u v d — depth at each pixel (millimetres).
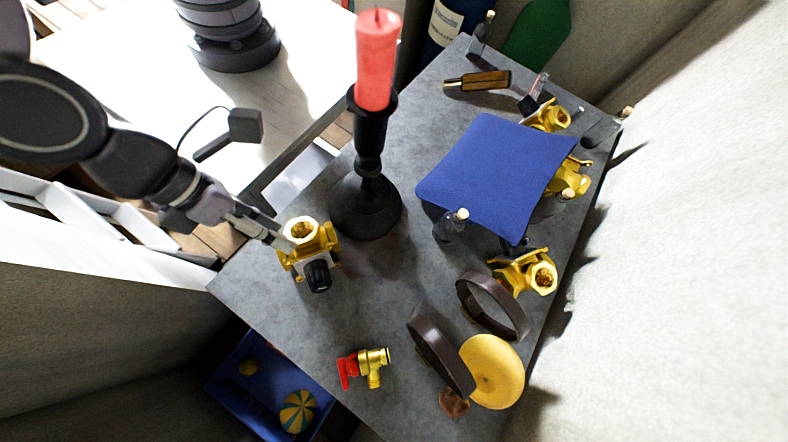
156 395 812
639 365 263
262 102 551
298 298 378
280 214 423
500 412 355
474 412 351
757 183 271
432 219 454
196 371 1056
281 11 669
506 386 292
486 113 542
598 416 267
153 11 612
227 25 502
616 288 347
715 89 418
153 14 609
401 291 400
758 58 378
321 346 358
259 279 381
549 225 479
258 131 213
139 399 757
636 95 670
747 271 232
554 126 501
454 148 495
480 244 447
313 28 660
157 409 769
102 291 527
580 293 401
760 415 176
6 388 478
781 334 191
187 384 952
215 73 565
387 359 336
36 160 145
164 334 798
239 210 291
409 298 398
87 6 1751
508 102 590
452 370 259
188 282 813
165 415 770
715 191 308
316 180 454
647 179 428
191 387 952
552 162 432
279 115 544
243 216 256
